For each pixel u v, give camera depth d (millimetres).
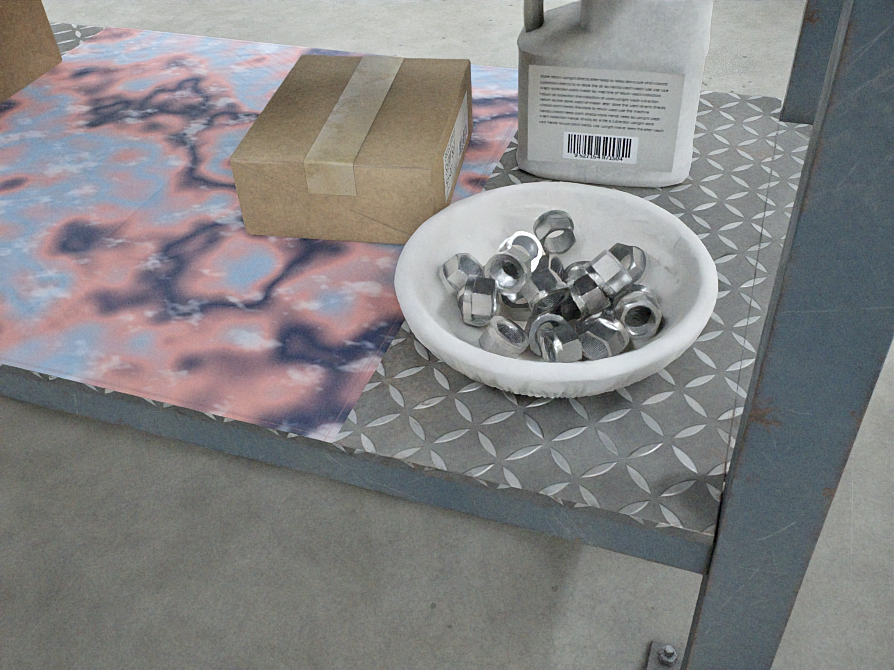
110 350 787
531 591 925
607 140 918
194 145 1065
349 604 924
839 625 880
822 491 547
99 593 950
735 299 799
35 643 909
